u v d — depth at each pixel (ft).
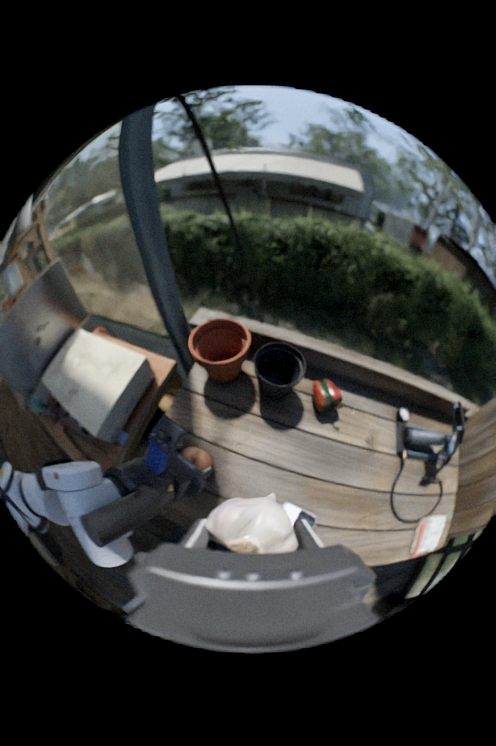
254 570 0.166
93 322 3.408
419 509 1.055
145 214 0.978
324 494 1.251
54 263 1.437
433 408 1.619
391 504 1.133
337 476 1.329
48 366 1.882
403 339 8.067
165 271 1.498
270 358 1.689
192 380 1.772
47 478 0.312
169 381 2.533
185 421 1.545
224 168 7.320
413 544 0.825
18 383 1.284
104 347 2.037
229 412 1.614
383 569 2.134
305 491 1.269
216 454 1.410
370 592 1.732
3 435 2.613
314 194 10.191
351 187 5.798
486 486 0.579
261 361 1.635
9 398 3.691
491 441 0.835
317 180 6.145
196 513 1.143
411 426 1.514
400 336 8.426
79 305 2.221
